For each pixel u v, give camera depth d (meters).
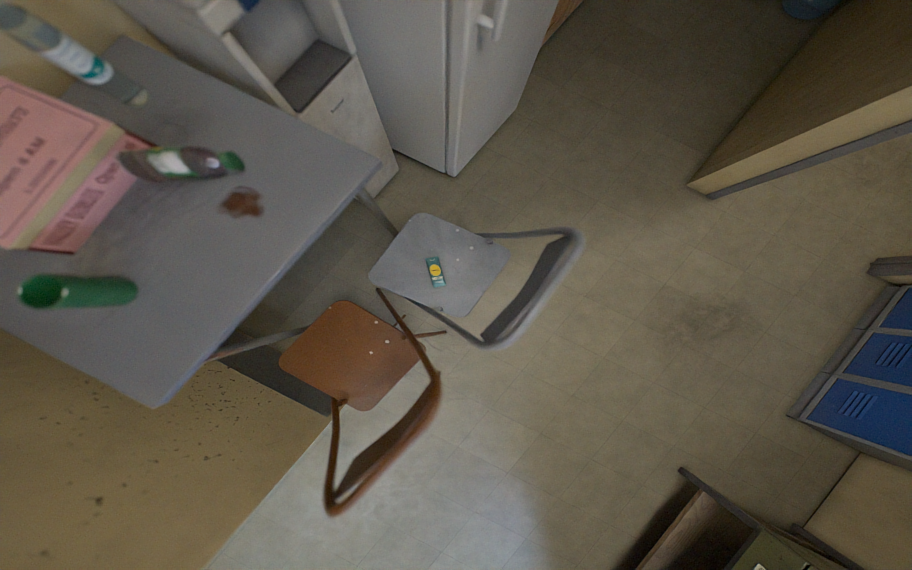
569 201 1.239
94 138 0.429
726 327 1.207
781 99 1.085
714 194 1.203
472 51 0.588
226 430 0.685
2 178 0.426
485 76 0.728
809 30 1.282
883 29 0.875
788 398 1.190
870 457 1.146
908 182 1.242
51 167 0.427
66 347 0.486
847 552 1.037
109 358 0.485
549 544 1.158
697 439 1.181
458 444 1.181
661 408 1.188
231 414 0.740
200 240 0.496
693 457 1.177
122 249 0.496
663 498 1.168
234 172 0.503
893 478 1.069
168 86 0.512
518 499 1.168
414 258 0.768
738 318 1.209
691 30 1.283
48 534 0.386
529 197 1.240
